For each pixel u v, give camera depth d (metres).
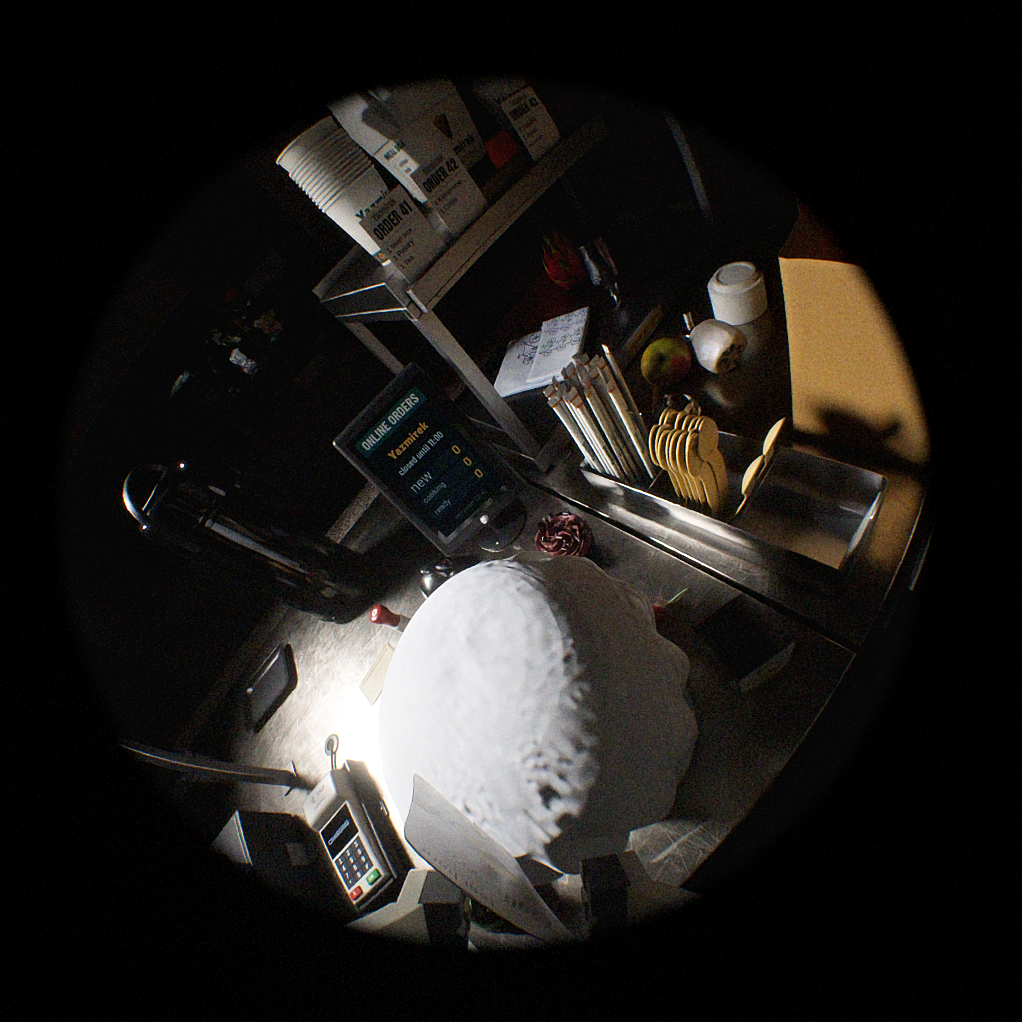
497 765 0.196
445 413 0.490
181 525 0.519
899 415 0.304
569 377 0.417
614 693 0.197
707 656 0.370
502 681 0.214
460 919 0.072
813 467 0.356
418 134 0.380
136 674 2.087
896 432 0.322
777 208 0.651
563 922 0.314
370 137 0.396
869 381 0.305
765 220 0.654
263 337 2.166
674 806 0.327
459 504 0.516
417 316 0.430
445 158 0.365
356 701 0.629
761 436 0.463
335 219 0.397
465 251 0.414
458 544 0.529
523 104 0.378
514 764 0.192
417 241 0.387
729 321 0.574
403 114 0.355
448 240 0.414
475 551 0.650
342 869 0.439
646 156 0.660
